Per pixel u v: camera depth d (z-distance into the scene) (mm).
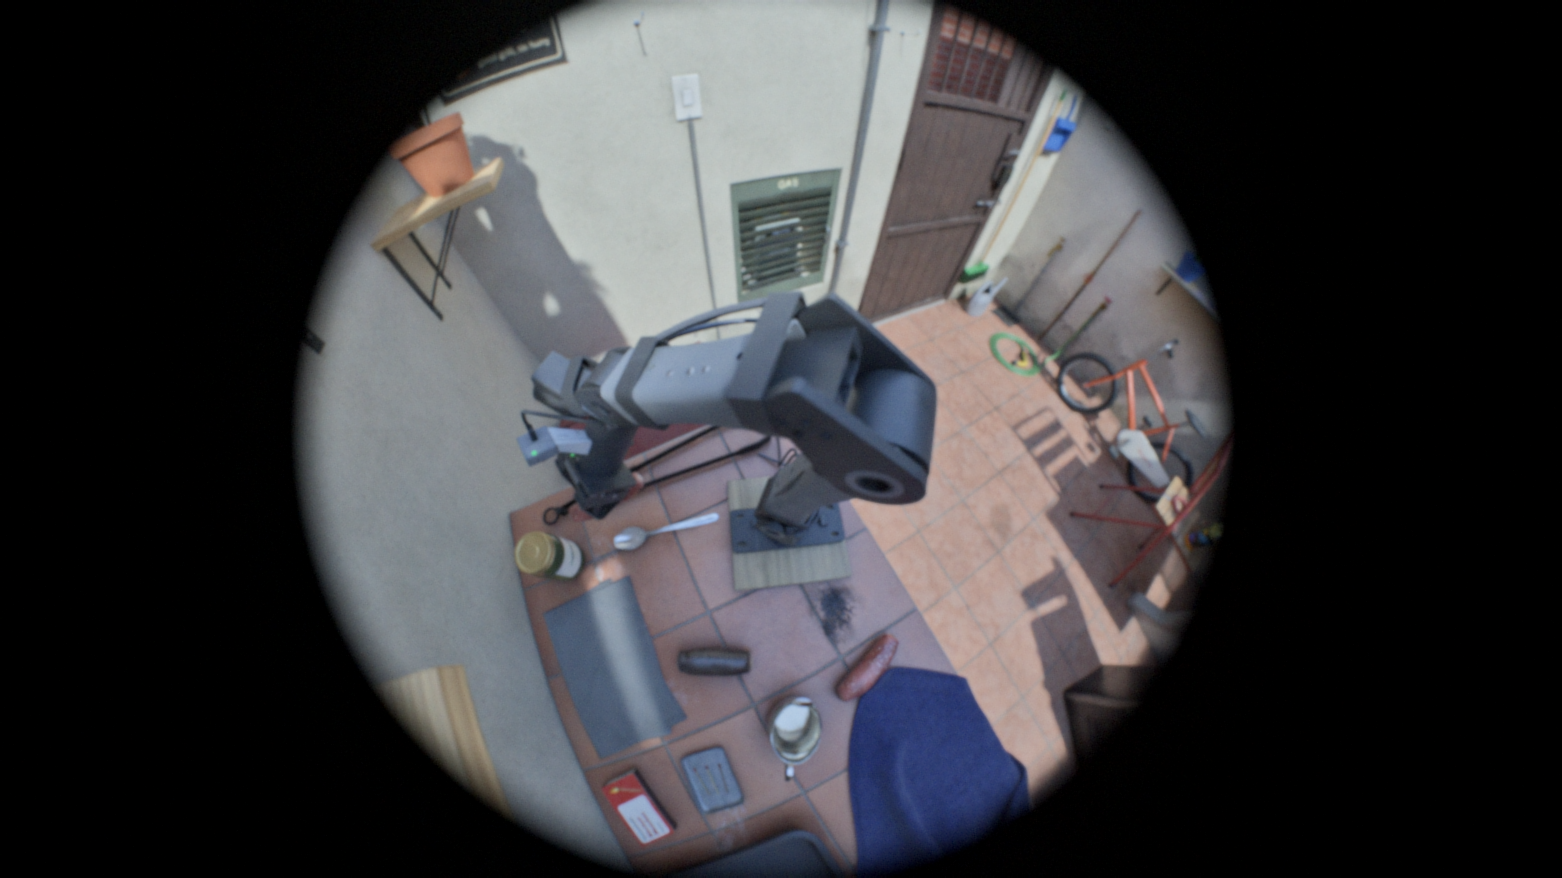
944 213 1438
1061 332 1859
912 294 1940
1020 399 1743
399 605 245
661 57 534
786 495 331
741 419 182
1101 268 1424
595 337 1145
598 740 374
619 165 720
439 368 491
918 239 1531
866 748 377
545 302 933
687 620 481
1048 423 1659
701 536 549
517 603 463
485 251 708
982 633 1142
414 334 434
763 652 458
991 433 1625
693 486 594
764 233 1139
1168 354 989
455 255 646
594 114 584
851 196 1091
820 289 1509
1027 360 1907
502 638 385
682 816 325
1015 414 1688
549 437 324
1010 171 1265
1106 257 1344
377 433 304
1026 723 928
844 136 903
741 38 555
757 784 355
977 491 1463
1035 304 1958
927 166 1150
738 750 382
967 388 1776
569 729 382
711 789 349
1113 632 1063
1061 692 970
